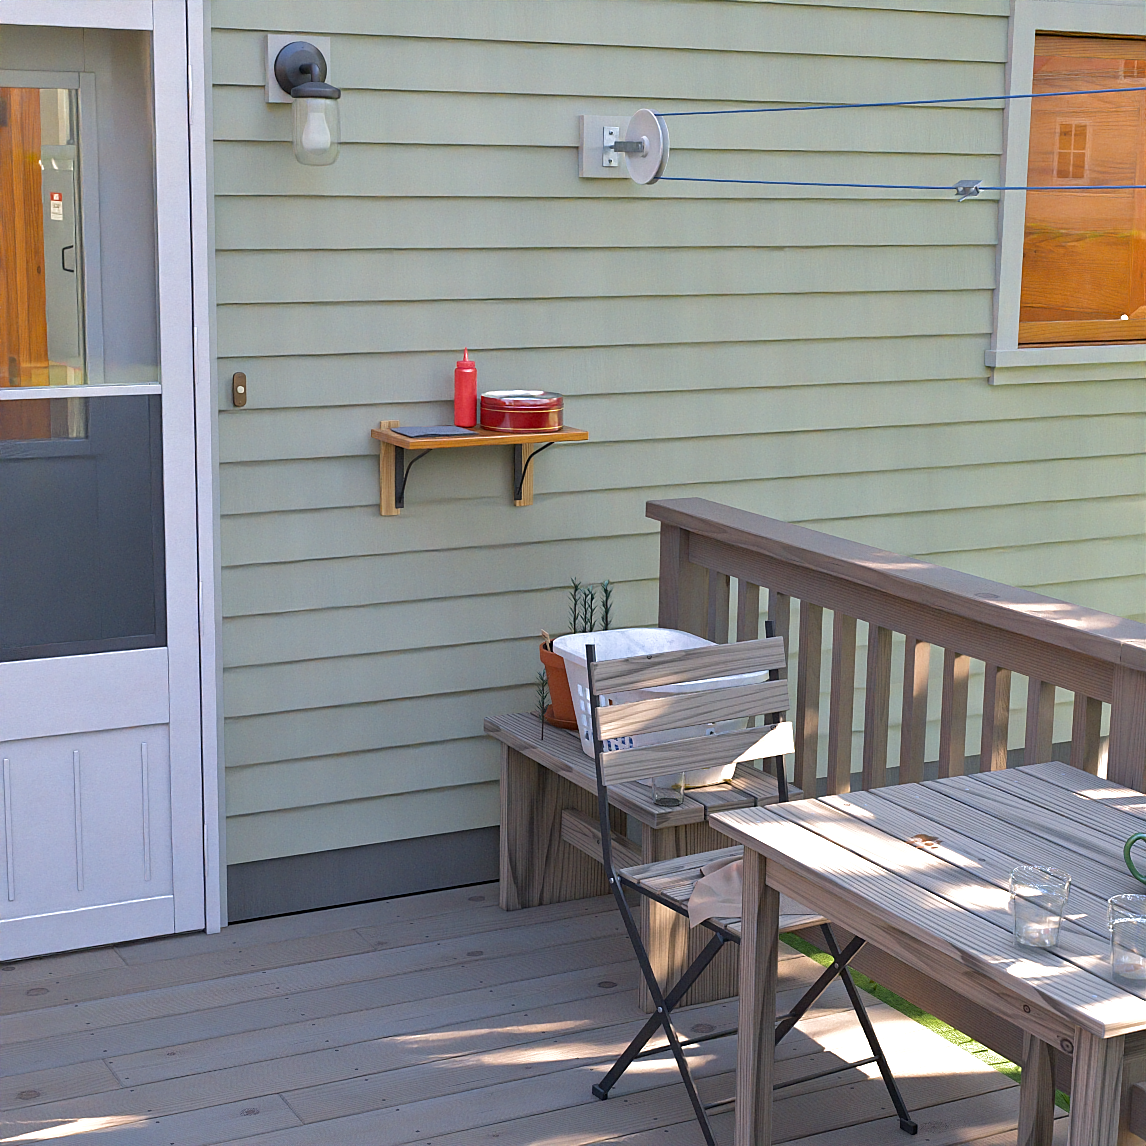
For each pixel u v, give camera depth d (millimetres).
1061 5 5365
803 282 5172
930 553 5520
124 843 4567
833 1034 4198
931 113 5268
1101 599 5822
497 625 4945
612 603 5085
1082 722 3622
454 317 4755
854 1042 4164
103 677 4468
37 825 4468
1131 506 5816
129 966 4505
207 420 4469
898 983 4166
